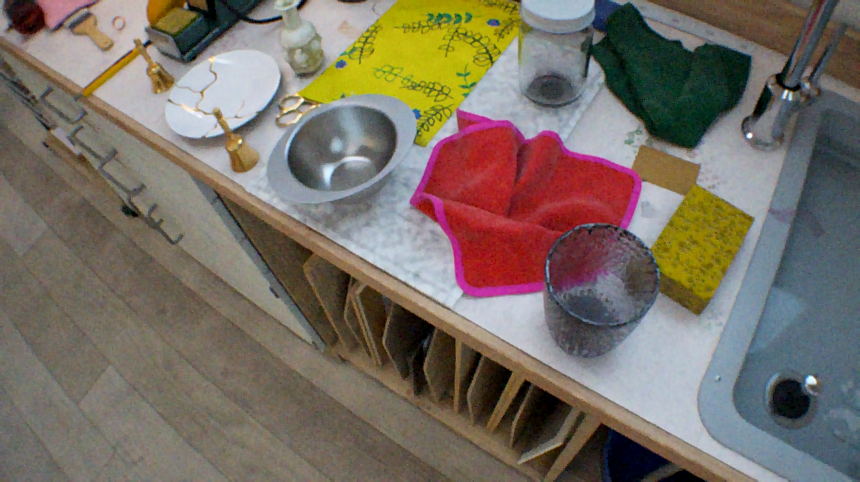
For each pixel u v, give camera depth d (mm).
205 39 736
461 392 1047
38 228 1779
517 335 479
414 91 640
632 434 439
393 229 544
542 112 605
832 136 607
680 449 411
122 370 1455
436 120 611
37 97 1169
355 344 1308
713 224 479
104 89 734
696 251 467
